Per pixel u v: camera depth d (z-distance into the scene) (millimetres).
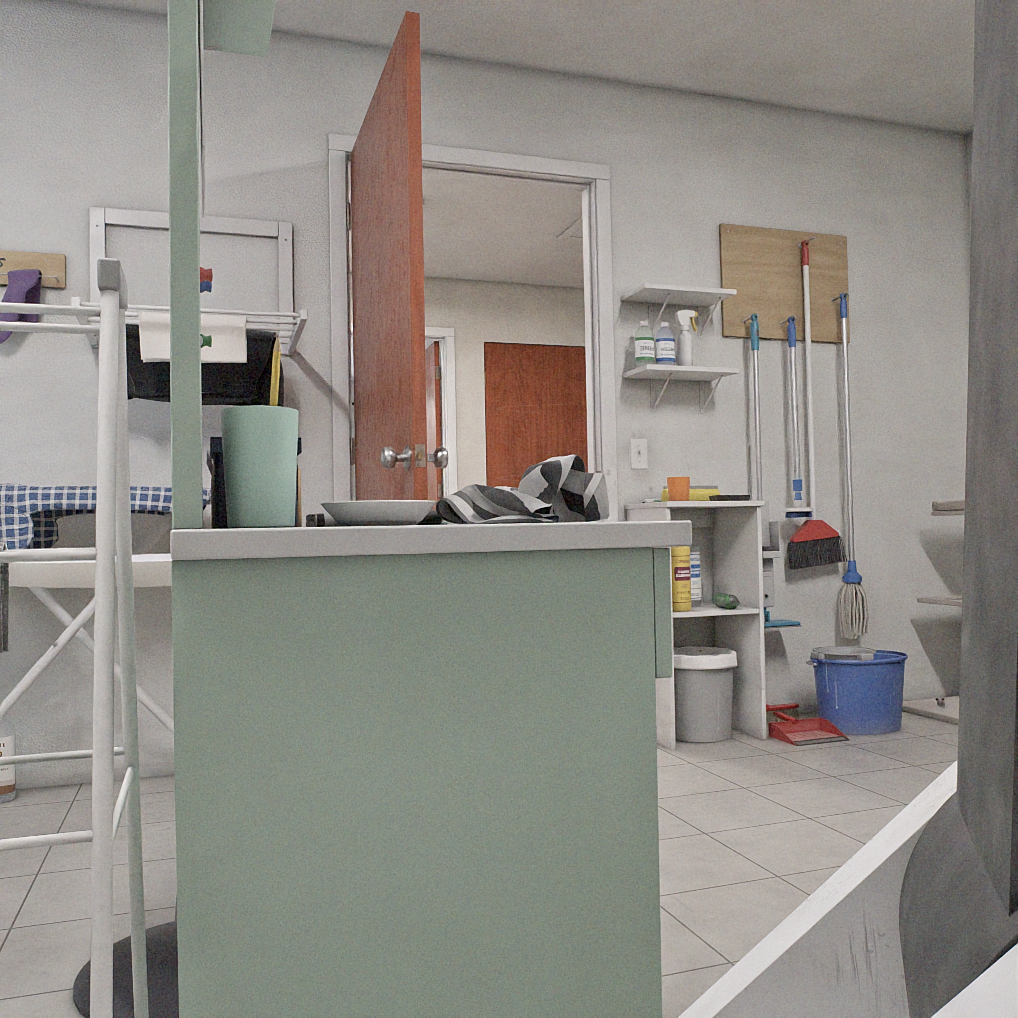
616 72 3409
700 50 3260
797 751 3059
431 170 3279
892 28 3131
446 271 5995
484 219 5005
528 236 5311
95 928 702
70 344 2855
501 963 839
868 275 3822
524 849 849
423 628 824
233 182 3023
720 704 3217
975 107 301
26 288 2711
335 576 801
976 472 280
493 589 846
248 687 776
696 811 2439
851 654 3266
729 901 1847
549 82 3389
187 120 771
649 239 3503
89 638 2637
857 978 325
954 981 221
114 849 2225
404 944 812
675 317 3420
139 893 1045
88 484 2862
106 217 2880
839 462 3751
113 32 2917
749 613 3236
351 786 801
